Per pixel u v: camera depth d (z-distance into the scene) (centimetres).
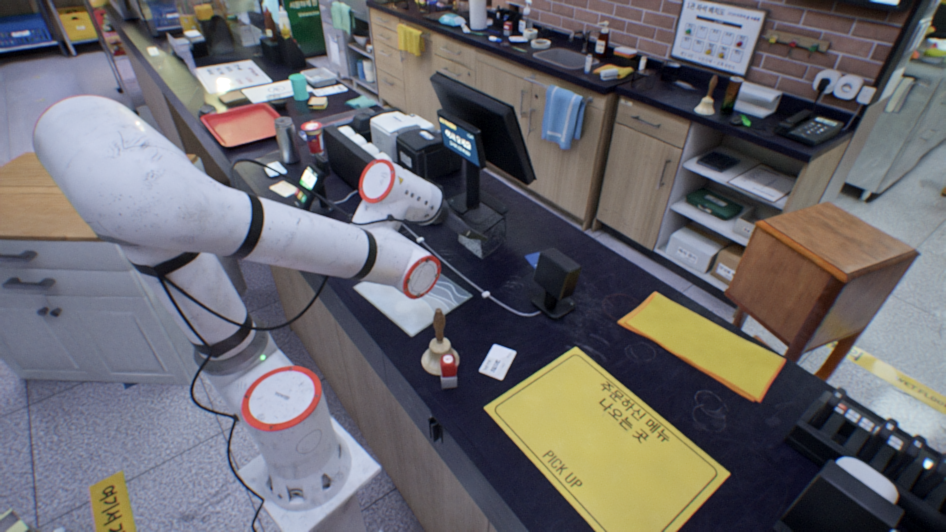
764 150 240.6
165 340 197.2
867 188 326.8
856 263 162.5
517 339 115.9
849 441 88.8
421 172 170.3
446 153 172.7
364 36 470.4
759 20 221.9
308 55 572.8
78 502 174.9
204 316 70.5
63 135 51.2
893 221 316.4
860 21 195.0
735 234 235.5
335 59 497.3
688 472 90.5
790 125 202.2
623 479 89.4
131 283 178.9
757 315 193.8
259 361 80.0
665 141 241.4
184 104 228.7
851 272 159.5
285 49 263.3
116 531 167.3
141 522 169.7
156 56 285.8
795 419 99.4
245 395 75.1
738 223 233.0
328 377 199.9
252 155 188.8
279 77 258.2
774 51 223.1
